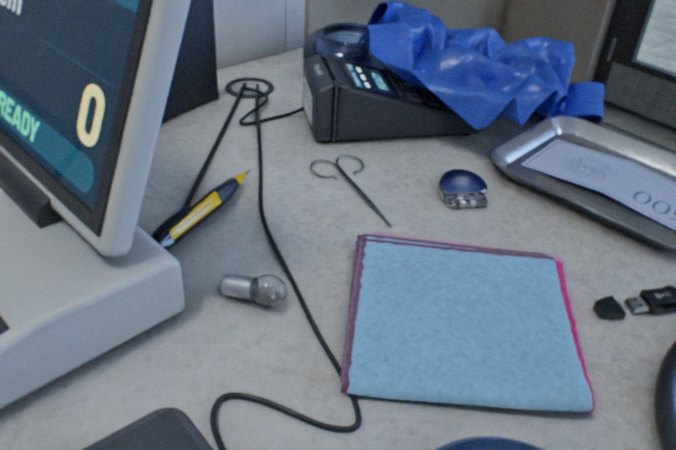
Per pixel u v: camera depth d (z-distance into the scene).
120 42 0.345
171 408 0.346
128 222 0.370
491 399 0.369
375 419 0.367
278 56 0.797
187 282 0.452
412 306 0.427
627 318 0.446
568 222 0.537
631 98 2.770
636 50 2.692
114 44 0.349
